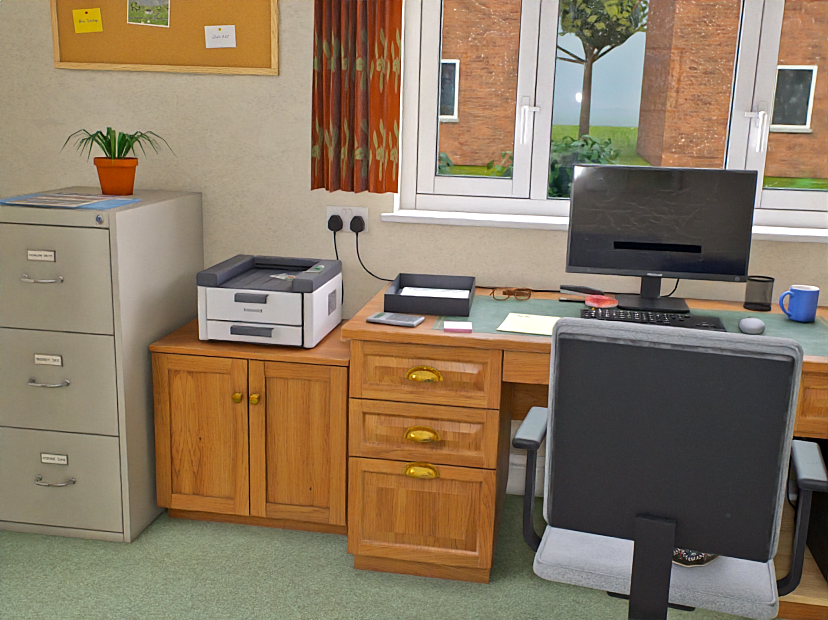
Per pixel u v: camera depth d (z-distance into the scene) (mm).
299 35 3033
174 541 2840
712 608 1756
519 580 2667
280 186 3157
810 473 1788
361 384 2517
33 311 2700
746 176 2709
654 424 1642
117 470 2772
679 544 1696
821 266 2921
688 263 2773
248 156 3152
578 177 2788
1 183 3327
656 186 2755
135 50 3126
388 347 2480
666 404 1624
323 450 2797
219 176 3185
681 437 1634
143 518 2897
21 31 3188
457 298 2631
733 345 1587
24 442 2803
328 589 2589
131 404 2761
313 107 2989
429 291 2923
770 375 1554
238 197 3191
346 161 2994
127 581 2605
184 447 2873
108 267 2630
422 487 2558
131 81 3162
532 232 3048
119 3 3099
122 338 2677
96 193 3042
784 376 1548
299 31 3030
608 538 1936
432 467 2533
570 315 2691
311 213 3160
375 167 2996
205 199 3212
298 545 2834
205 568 2685
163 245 2907
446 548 2592
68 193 2910
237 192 3187
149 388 2875
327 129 2977
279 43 3049
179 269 3038
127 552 2767
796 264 2932
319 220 3161
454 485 2543
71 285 2662
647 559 1698
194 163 3190
